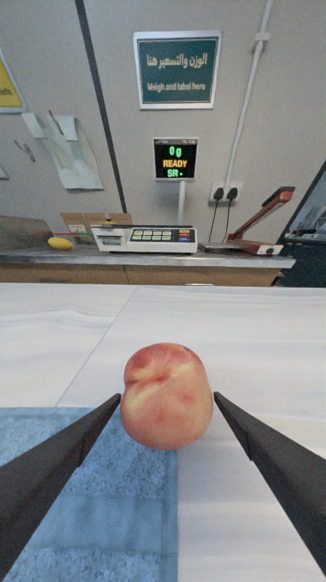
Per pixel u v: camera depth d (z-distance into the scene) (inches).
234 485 3.57
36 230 22.51
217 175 23.60
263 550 2.85
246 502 3.35
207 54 15.75
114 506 3.22
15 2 14.24
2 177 24.81
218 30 14.77
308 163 22.09
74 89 17.91
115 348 7.67
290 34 14.87
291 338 8.56
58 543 2.83
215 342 8.18
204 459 3.97
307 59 15.84
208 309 11.63
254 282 18.66
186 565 2.71
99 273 18.57
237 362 6.94
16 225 19.73
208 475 3.71
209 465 3.87
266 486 3.56
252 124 19.43
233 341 8.27
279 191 14.07
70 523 3.02
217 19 14.46
